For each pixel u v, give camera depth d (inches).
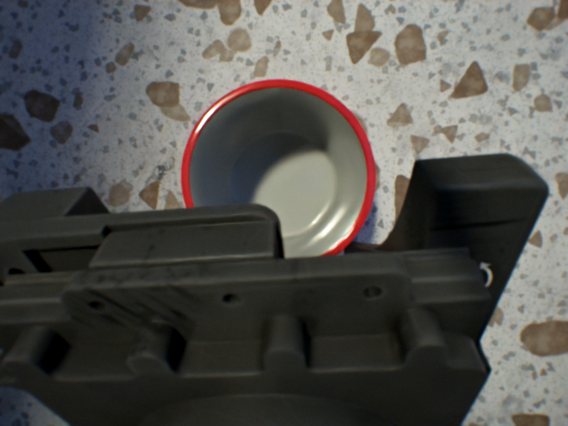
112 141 9.28
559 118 8.95
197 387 2.14
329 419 2.13
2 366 2.02
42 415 9.61
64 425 9.60
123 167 9.30
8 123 9.34
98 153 9.30
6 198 2.78
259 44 9.09
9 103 9.32
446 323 2.04
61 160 9.34
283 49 9.07
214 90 9.16
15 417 9.63
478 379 2.02
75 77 9.25
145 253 2.12
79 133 9.30
